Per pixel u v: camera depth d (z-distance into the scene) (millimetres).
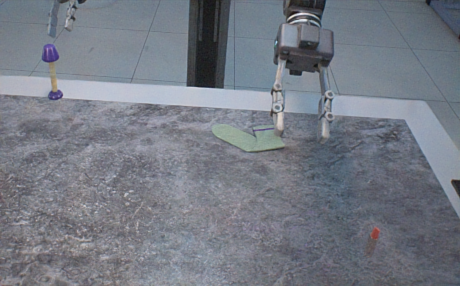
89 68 2705
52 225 905
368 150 1124
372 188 1015
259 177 1034
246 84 2606
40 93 1293
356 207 967
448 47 3065
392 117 1244
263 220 930
